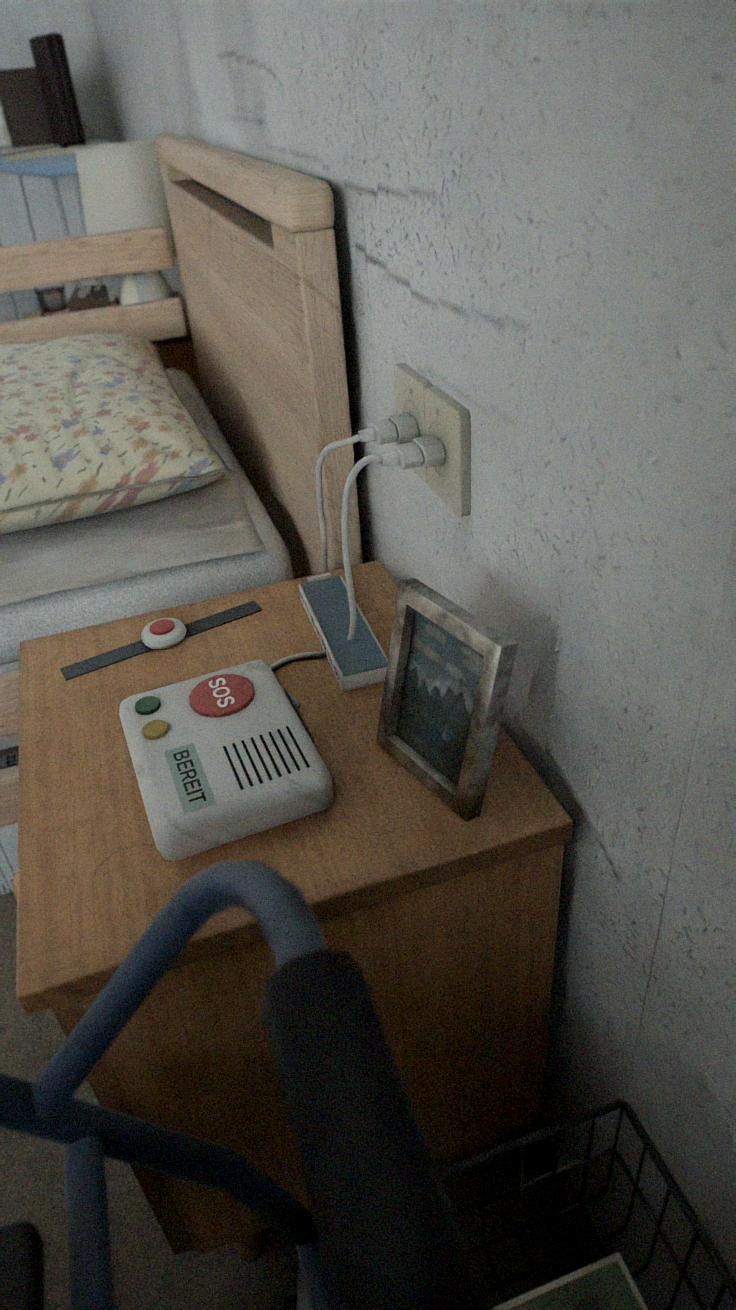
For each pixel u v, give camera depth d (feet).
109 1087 2.031
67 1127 1.435
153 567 3.321
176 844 1.884
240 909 1.827
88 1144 1.453
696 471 1.336
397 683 2.099
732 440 1.241
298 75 2.780
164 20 4.928
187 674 2.553
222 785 1.956
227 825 1.913
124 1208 3.059
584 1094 2.527
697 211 1.197
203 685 2.256
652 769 1.689
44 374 3.992
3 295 10.169
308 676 2.500
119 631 2.780
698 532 1.369
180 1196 2.353
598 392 1.547
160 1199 2.372
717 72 1.102
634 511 1.529
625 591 1.624
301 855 1.939
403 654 2.062
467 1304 0.697
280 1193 1.835
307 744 2.058
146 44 5.831
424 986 2.186
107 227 5.530
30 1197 3.112
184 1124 2.173
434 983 2.194
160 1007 1.899
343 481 3.060
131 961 1.299
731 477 1.263
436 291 2.135
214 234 3.933
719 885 1.560
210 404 5.715
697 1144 1.899
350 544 3.208
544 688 2.092
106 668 2.611
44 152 7.448
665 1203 1.645
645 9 1.198
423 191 2.064
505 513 2.062
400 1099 0.843
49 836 2.046
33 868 1.967
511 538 2.064
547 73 1.459
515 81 1.560
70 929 1.817
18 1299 1.194
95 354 4.304
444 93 1.837
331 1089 0.835
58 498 3.403
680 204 1.226
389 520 3.020
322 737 2.270
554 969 2.513
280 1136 2.352
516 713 2.309
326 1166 0.792
